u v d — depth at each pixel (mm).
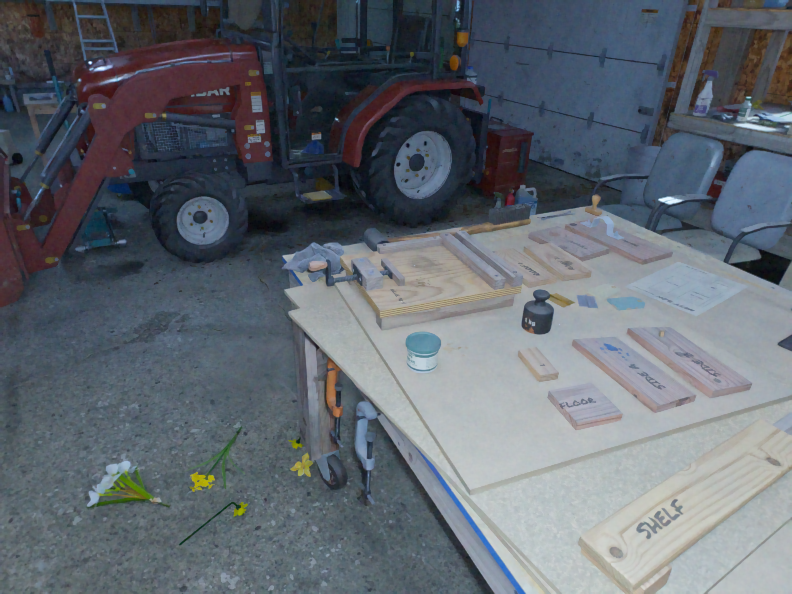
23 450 2356
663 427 1083
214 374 2833
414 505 2150
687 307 1552
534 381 1197
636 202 4850
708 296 1612
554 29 5885
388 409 1127
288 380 2805
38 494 2160
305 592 1836
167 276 3756
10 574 1878
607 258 1829
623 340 1350
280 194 5289
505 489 956
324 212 4904
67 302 3421
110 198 5044
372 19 8904
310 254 1750
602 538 808
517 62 6369
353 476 2268
